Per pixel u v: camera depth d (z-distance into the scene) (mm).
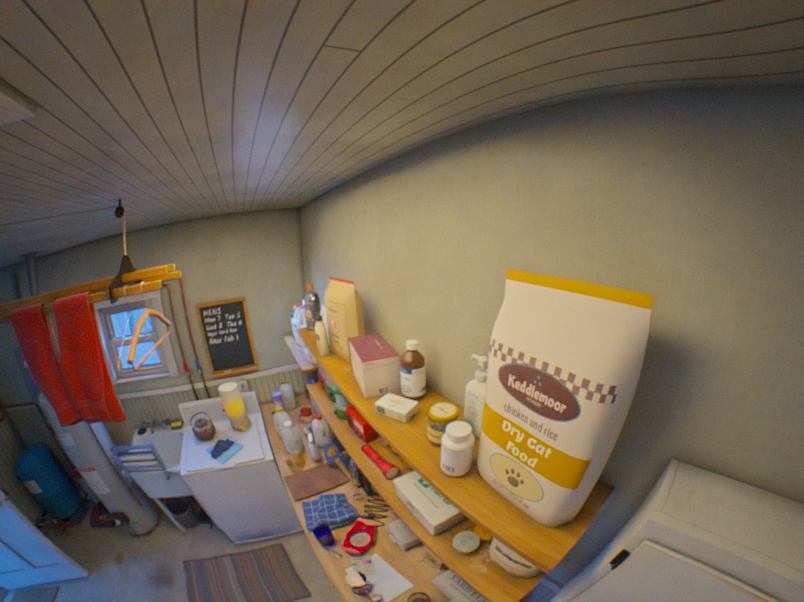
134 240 1267
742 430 142
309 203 1725
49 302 428
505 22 184
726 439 164
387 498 742
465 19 189
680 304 266
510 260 543
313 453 1399
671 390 275
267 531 1359
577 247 414
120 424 1201
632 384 244
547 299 360
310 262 1853
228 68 217
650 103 230
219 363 1765
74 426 654
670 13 70
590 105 321
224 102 300
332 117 466
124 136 241
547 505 306
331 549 811
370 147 700
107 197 468
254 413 1822
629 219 324
